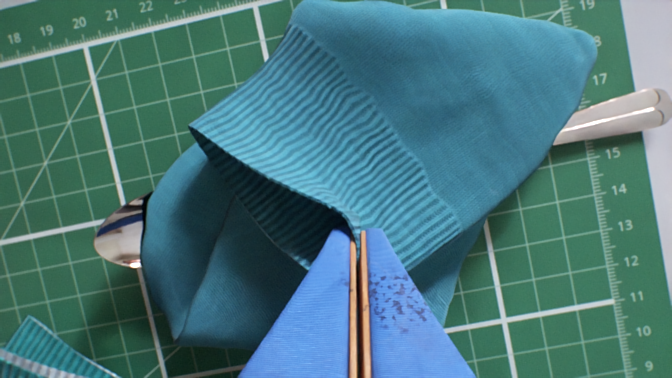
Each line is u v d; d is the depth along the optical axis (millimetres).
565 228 134
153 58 138
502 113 121
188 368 145
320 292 92
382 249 103
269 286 128
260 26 135
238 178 126
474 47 120
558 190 133
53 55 140
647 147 134
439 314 132
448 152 124
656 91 128
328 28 122
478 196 123
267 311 128
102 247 130
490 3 131
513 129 121
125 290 144
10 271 146
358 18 121
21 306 147
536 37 119
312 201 125
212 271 128
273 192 125
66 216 143
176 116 139
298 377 76
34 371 127
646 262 133
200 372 144
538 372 138
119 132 140
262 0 134
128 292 144
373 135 126
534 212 134
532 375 138
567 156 132
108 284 144
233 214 128
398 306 89
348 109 126
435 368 78
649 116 128
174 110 139
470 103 121
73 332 146
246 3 135
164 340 144
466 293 137
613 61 130
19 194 144
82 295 145
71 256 144
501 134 121
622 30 129
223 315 127
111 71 139
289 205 124
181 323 139
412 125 124
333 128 127
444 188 124
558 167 133
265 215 123
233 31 136
